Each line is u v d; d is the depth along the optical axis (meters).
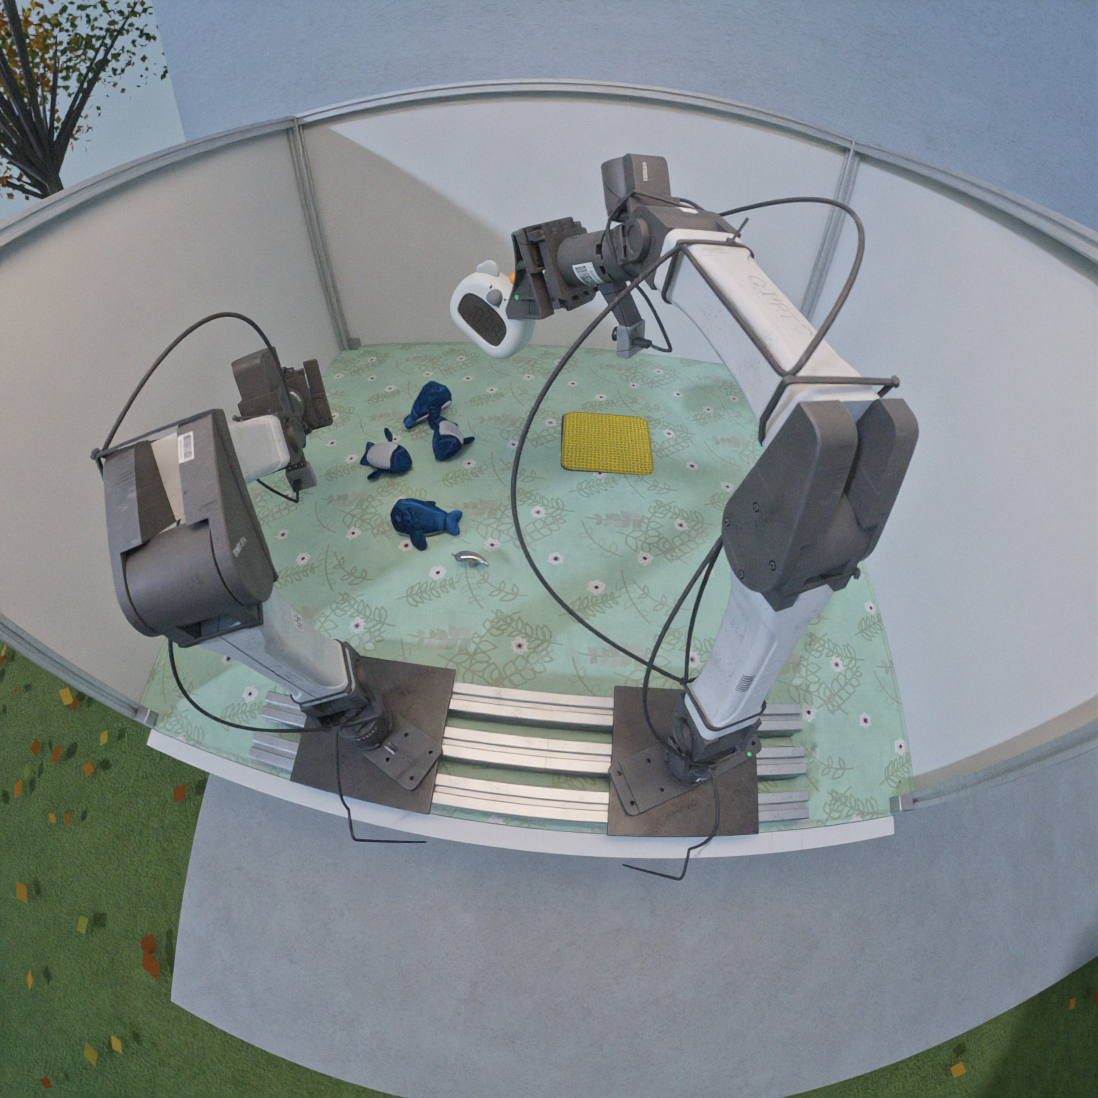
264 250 0.747
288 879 0.990
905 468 0.207
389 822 0.515
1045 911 0.664
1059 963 0.516
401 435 0.944
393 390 1.049
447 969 0.879
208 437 0.215
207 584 0.212
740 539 0.264
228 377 0.752
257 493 0.852
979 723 0.402
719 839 0.499
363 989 0.818
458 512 0.787
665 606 0.704
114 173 0.305
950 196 0.378
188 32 0.389
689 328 1.069
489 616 0.694
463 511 0.816
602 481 0.861
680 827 0.472
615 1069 0.688
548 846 0.504
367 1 0.438
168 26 0.357
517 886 1.029
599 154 0.735
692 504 0.830
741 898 0.977
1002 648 0.386
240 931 0.864
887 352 0.655
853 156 0.577
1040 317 0.286
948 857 0.923
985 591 0.432
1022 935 0.647
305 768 0.506
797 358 0.207
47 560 0.392
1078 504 0.271
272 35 0.463
